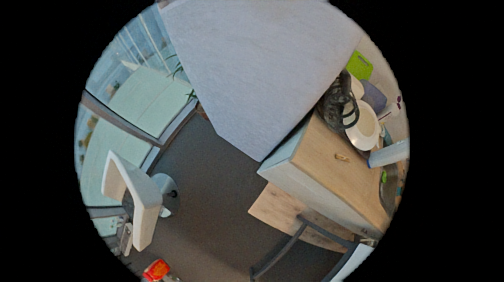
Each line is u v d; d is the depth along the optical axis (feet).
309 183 1.084
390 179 0.800
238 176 3.650
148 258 2.171
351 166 0.765
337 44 0.237
